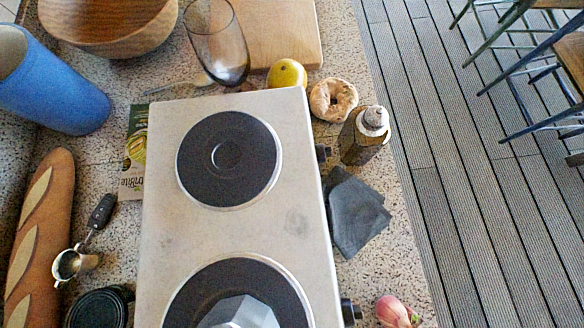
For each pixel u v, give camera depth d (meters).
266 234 0.315
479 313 1.116
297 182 0.336
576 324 1.094
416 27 1.644
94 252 0.378
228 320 0.220
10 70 0.380
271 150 0.341
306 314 0.277
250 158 0.338
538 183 1.295
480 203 1.270
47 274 0.344
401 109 1.452
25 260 0.340
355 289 0.359
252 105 0.375
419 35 1.622
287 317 0.277
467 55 1.564
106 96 0.463
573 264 1.171
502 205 1.266
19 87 0.319
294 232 0.315
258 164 0.335
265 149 0.341
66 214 0.383
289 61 0.406
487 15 1.663
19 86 0.318
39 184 0.377
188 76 0.485
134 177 0.394
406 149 1.373
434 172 1.327
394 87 1.502
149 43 0.435
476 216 1.250
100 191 0.415
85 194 0.414
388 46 1.599
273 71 0.406
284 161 0.346
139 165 0.401
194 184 0.328
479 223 1.240
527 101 1.452
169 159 0.351
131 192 0.396
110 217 0.399
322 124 0.445
